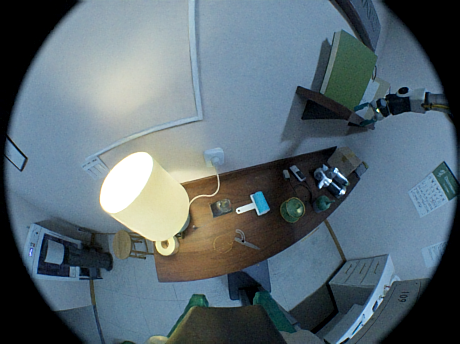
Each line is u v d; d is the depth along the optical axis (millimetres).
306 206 486
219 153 425
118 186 196
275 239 392
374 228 404
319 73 245
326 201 403
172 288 649
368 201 532
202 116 299
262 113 363
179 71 183
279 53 189
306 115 388
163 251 301
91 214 411
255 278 661
